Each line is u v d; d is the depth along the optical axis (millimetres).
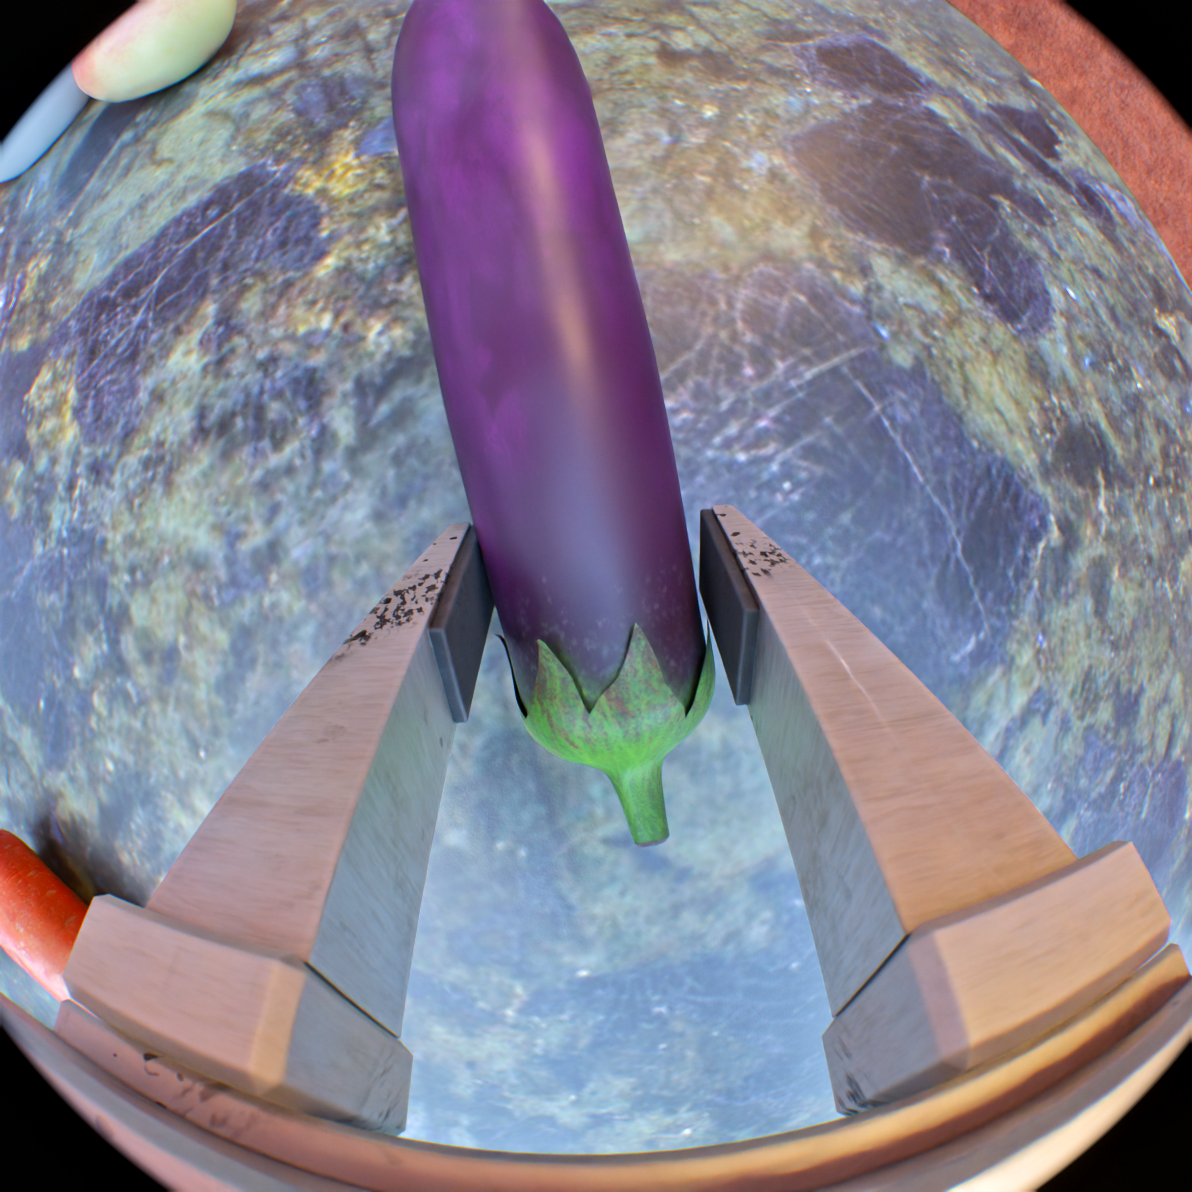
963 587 129
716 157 130
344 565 116
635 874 118
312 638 115
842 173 134
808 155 133
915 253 134
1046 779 130
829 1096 119
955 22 157
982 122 146
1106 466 138
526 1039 113
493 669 118
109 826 105
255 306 117
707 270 127
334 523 116
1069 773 131
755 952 120
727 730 122
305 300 118
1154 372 147
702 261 127
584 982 116
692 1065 116
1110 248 150
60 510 108
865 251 132
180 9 69
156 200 114
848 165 134
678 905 119
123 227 113
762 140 132
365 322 119
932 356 132
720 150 130
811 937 121
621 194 126
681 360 125
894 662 56
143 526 111
